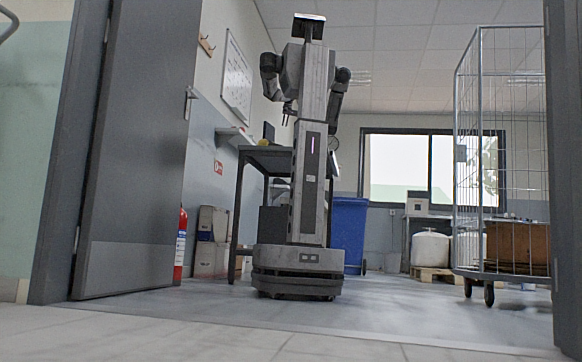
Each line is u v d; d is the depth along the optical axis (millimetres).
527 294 3936
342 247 5390
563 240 1290
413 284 4227
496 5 4338
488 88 6401
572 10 1341
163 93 2213
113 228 1816
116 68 1794
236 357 978
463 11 4482
